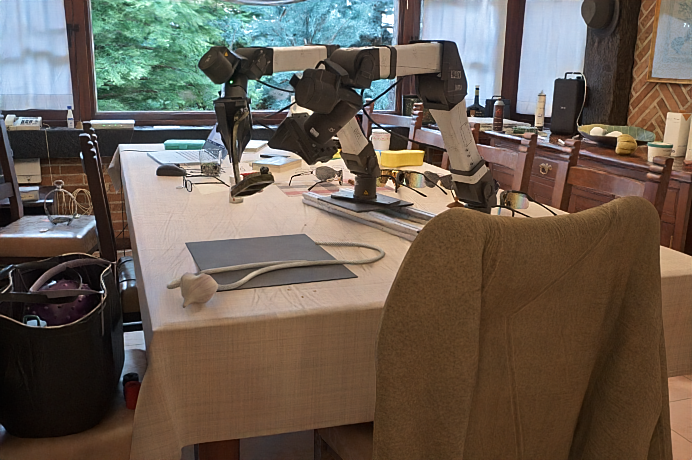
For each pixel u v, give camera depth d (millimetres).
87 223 2941
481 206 1547
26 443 1308
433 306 994
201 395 1146
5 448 1291
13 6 3703
